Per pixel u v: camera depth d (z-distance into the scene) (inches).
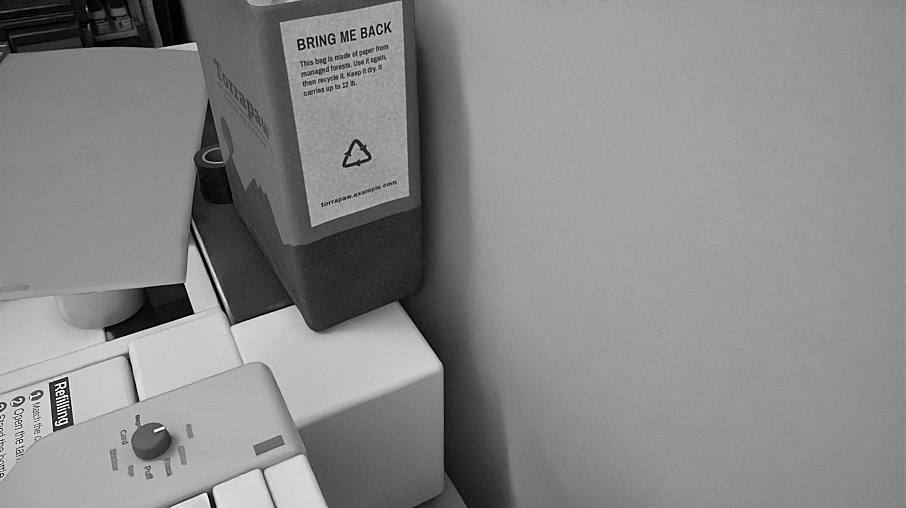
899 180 10.56
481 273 25.97
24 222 29.10
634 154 15.97
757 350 14.32
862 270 11.58
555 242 20.38
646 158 15.63
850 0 10.41
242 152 27.30
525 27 18.42
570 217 19.24
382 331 27.00
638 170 16.01
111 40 65.13
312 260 24.57
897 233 10.84
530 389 25.13
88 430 16.83
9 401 24.75
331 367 25.47
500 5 19.20
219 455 16.30
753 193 13.18
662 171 15.28
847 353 12.35
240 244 31.36
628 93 15.52
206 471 15.95
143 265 27.59
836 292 12.17
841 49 10.76
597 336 19.84
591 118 17.02
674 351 16.83
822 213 11.95
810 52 11.25
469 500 36.35
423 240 30.66
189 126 36.41
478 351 28.68
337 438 24.88
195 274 30.90
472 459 33.78
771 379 14.21
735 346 14.87
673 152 14.79
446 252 28.57
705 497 17.49
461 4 21.17
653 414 18.47
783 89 11.90
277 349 26.16
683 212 15.07
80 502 15.29
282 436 16.77
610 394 20.16
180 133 35.70
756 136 12.71
